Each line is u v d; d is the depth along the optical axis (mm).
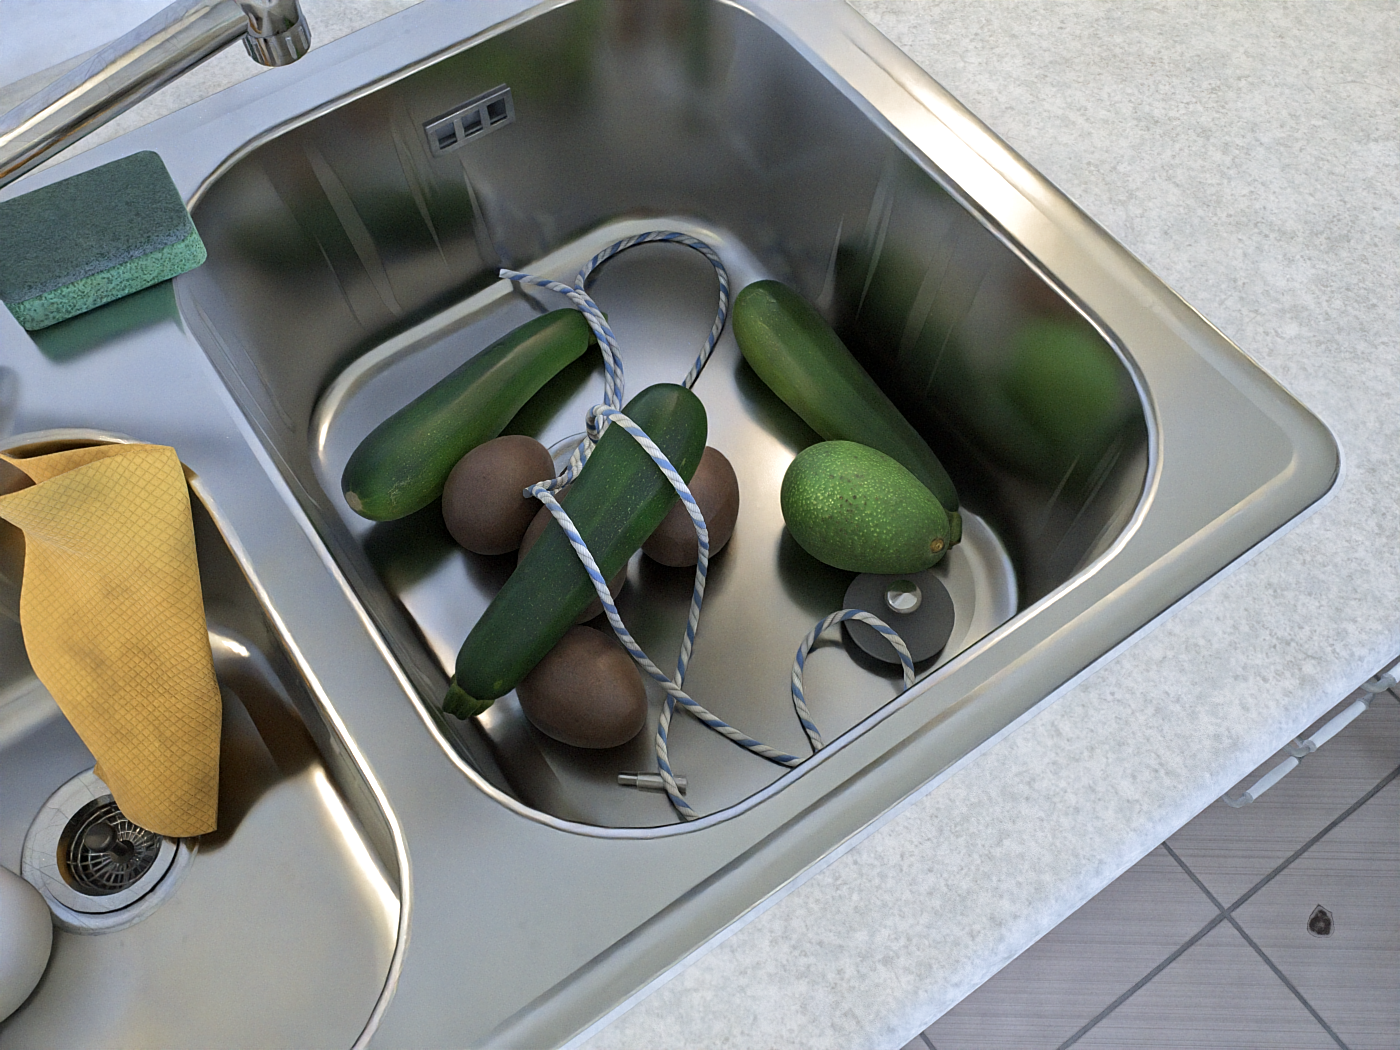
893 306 715
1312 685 495
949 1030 1275
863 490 657
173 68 464
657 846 464
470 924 451
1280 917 1325
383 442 687
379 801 475
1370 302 587
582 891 456
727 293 807
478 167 742
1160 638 505
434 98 690
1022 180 621
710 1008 439
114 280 583
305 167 673
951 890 458
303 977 591
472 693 618
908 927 451
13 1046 578
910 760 477
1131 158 633
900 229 673
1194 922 1324
